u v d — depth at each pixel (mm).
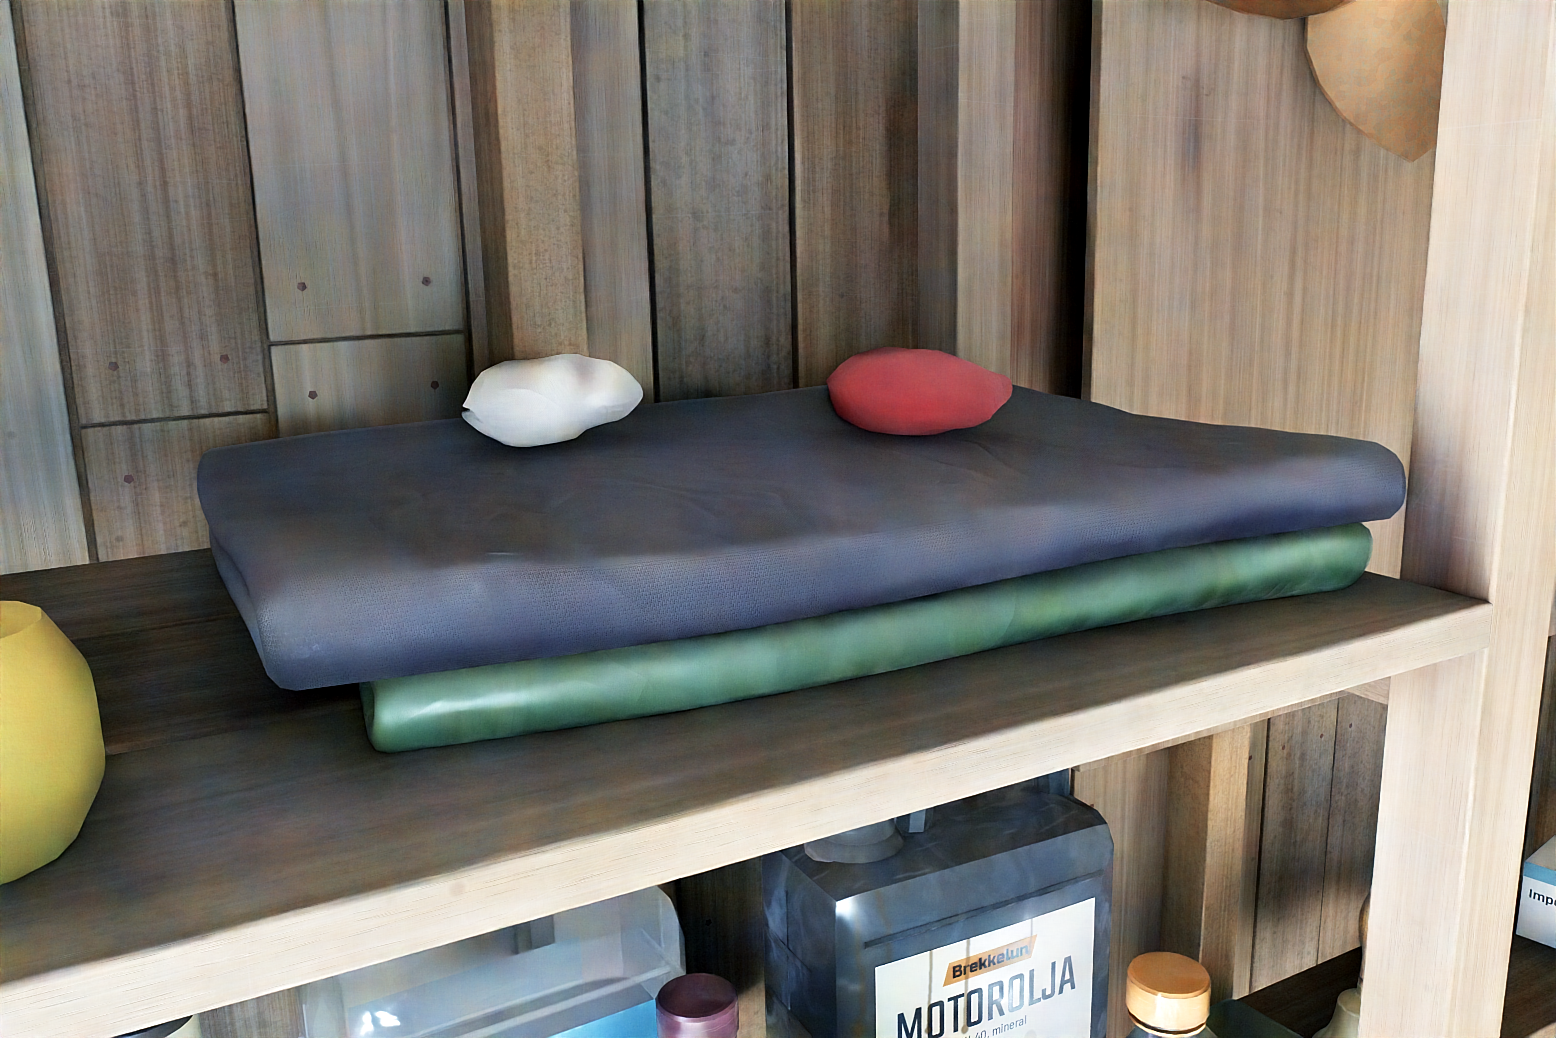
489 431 560
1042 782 803
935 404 556
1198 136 936
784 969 750
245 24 682
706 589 414
